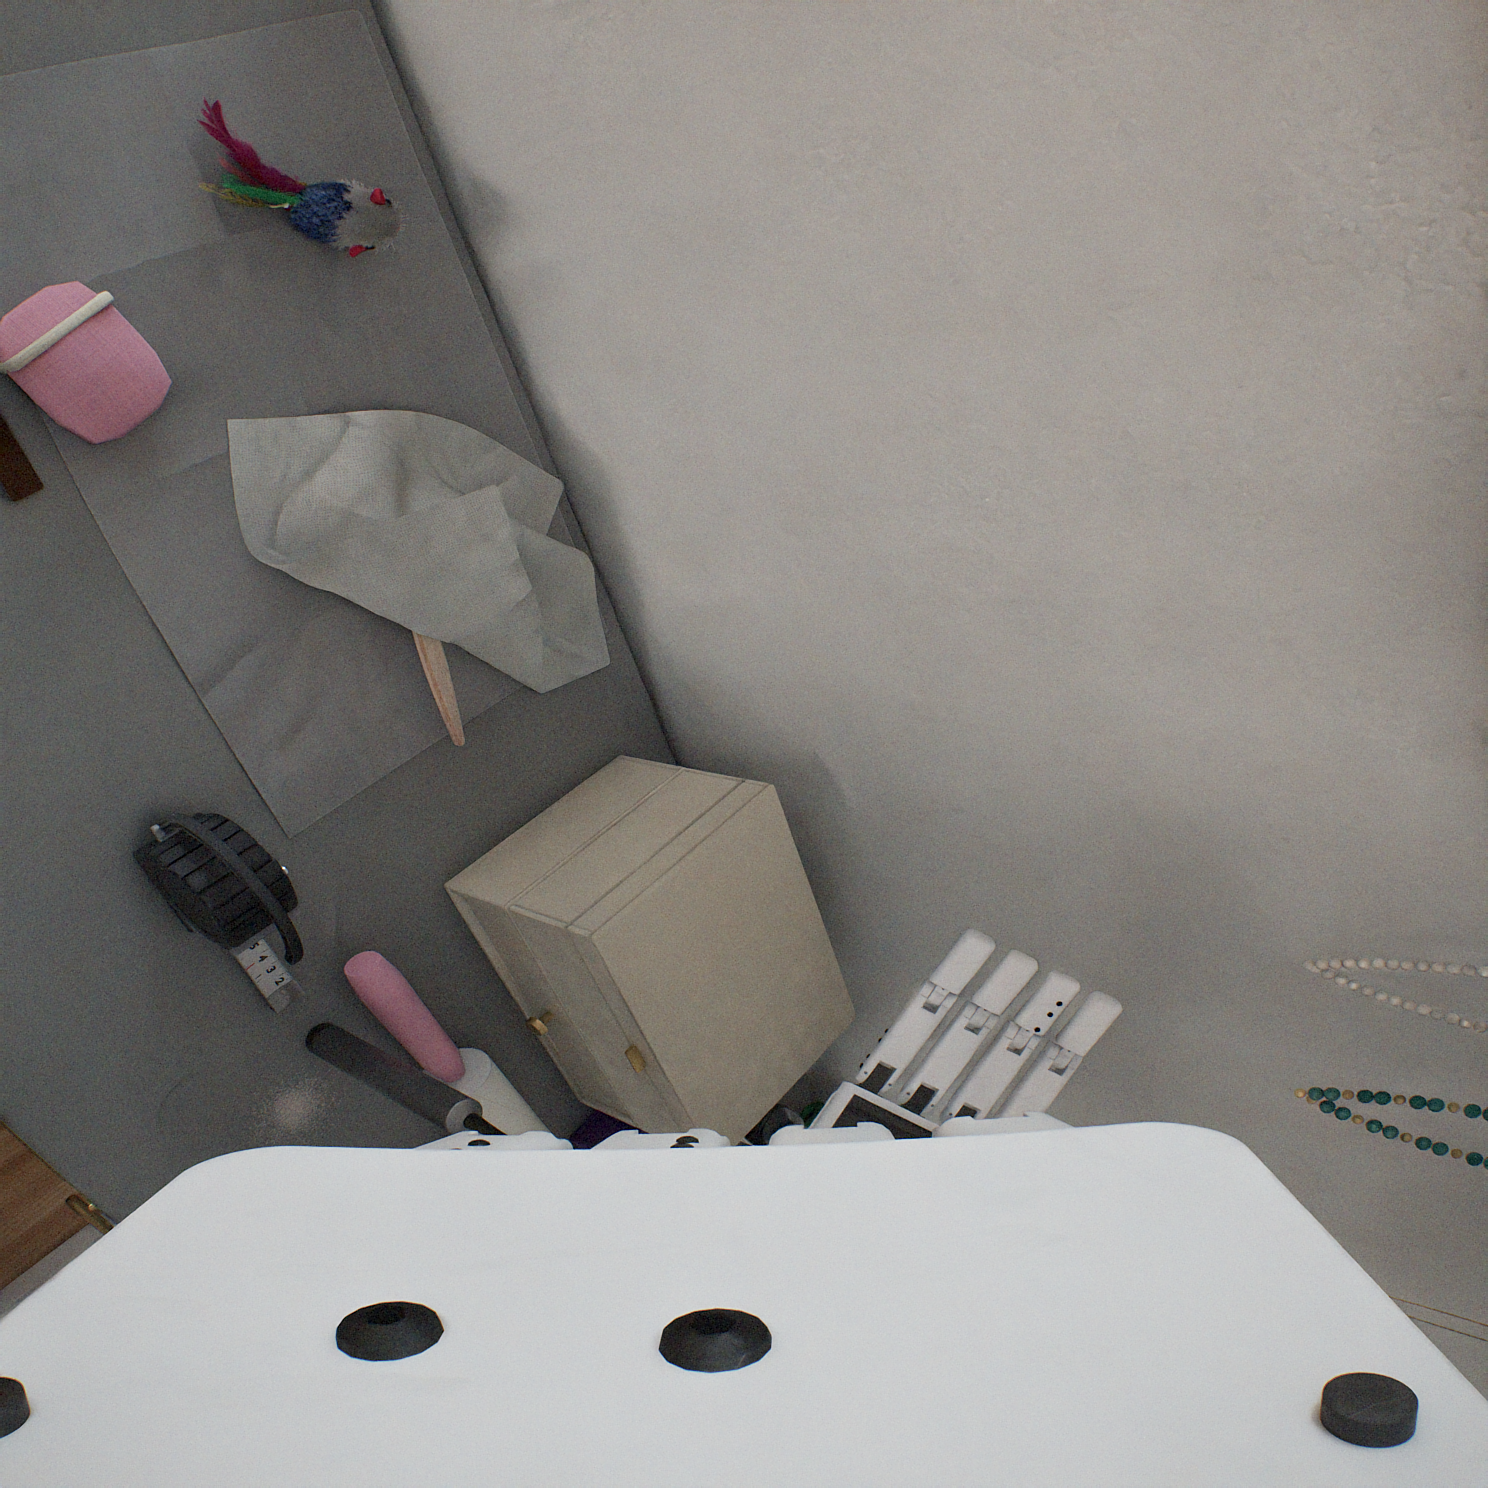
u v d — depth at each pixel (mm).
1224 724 547
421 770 663
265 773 588
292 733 596
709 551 689
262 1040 605
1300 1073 658
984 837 701
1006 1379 52
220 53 500
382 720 637
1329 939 585
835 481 600
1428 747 485
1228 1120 727
